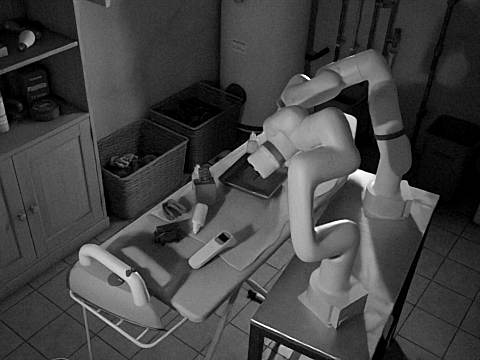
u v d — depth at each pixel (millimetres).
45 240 2534
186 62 3403
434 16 3035
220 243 1458
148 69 3149
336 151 1248
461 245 2836
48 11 2273
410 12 3105
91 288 1329
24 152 2239
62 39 2251
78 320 2381
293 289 1540
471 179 3306
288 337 1412
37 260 2542
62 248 2639
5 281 2431
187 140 3009
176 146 2958
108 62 2878
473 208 3083
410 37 3172
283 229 1574
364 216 1803
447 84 3170
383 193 1770
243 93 3381
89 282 1330
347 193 1899
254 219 1604
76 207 2616
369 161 3426
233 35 3237
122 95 3060
